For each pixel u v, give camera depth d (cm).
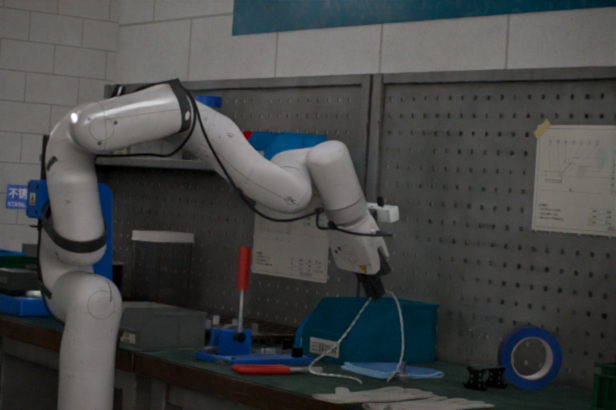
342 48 330.0
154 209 386.0
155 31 395.9
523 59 284.1
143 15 401.5
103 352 231.8
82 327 230.1
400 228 306.5
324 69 335.0
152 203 386.9
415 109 304.2
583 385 263.8
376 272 245.6
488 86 287.0
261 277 345.8
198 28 378.6
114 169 404.0
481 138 288.0
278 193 233.8
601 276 261.5
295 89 338.1
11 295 331.9
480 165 288.0
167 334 286.9
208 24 374.8
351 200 240.9
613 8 265.8
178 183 377.0
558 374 268.9
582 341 264.5
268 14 353.4
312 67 338.6
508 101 282.4
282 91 342.1
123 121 223.4
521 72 278.7
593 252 263.3
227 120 236.2
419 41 309.0
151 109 224.5
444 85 297.3
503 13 288.8
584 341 264.1
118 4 938.5
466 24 297.5
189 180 372.8
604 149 262.0
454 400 235.0
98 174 405.7
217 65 370.6
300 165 239.2
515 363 278.0
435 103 299.3
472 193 289.5
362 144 315.9
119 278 374.6
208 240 364.7
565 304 268.3
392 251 308.6
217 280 360.7
